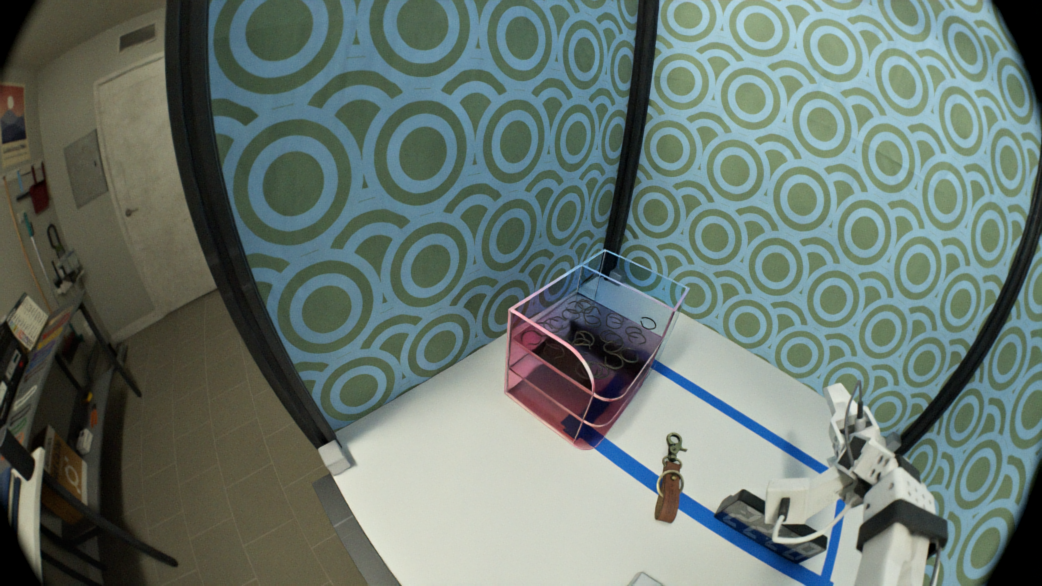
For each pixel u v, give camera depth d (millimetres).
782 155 359
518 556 251
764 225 426
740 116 387
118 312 1189
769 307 460
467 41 255
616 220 629
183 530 565
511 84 319
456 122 297
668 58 429
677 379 461
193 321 1633
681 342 535
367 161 252
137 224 1209
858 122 235
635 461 347
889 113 183
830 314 367
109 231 992
